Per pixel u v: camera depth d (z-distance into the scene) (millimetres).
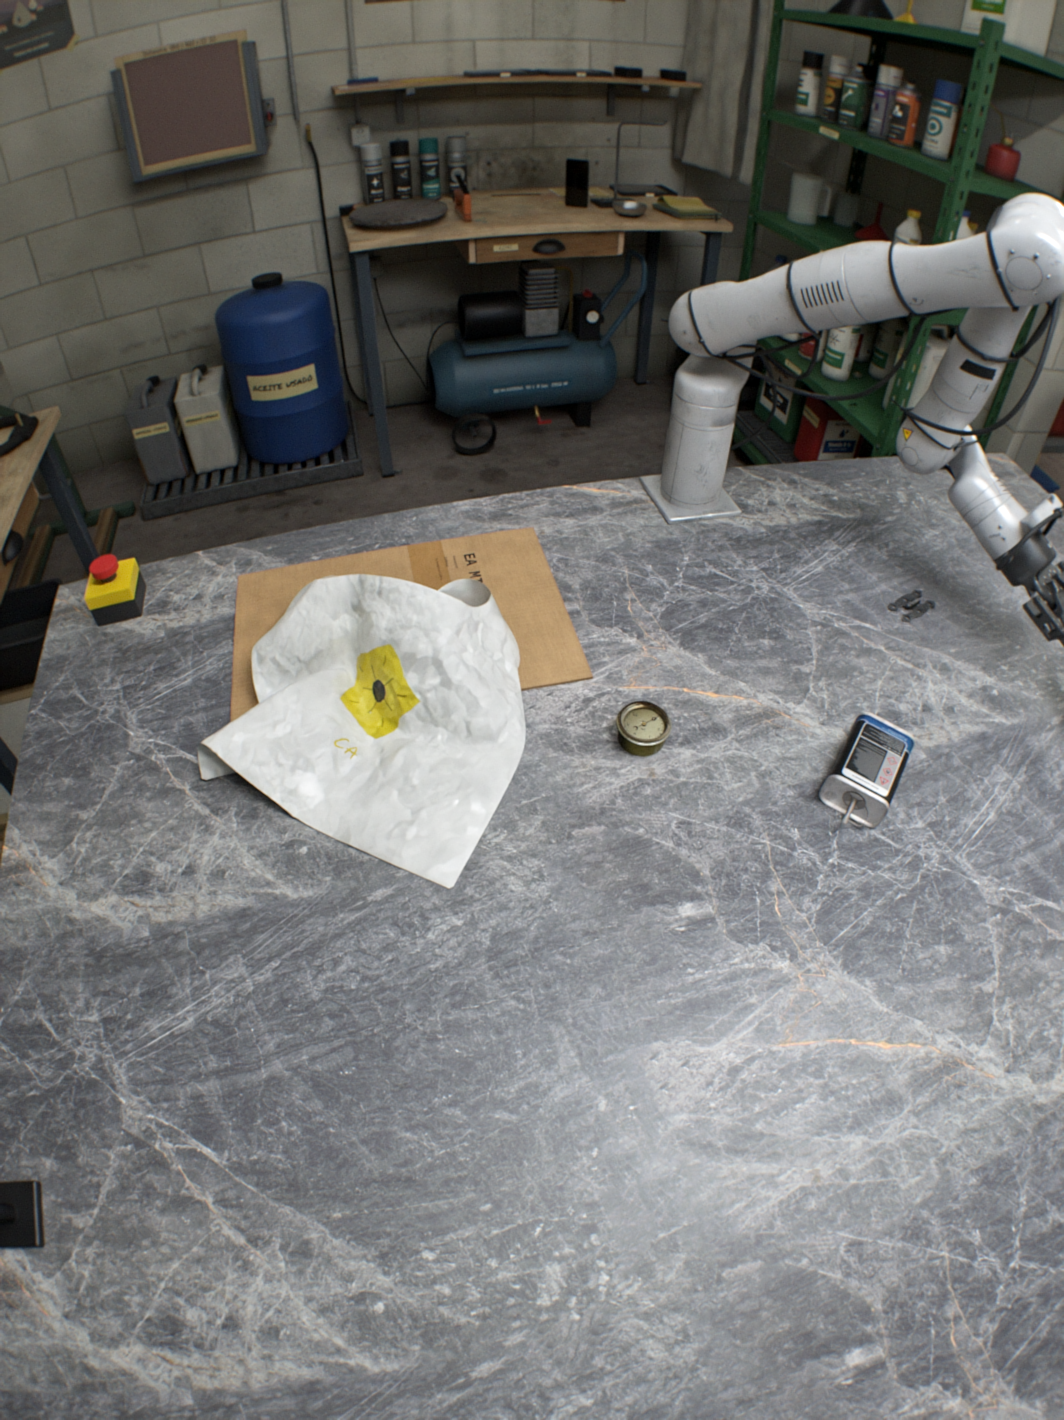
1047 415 1658
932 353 1625
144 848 730
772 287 743
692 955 662
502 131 2101
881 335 1900
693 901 696
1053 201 503
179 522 2395
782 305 745
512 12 1768
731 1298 473
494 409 2538
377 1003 635
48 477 1533
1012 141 1204
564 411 2813
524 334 2390
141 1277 471
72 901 688
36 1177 513
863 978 640
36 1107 554
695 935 674
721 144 1904
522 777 787
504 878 714
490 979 650
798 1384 423
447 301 2574
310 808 757
